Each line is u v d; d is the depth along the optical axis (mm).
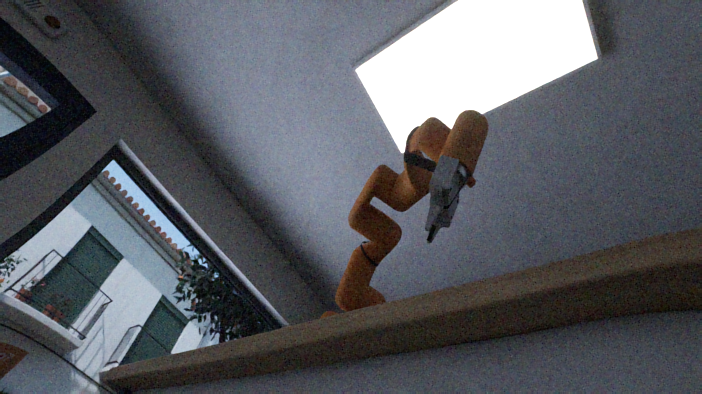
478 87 2116
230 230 3085
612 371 348
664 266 331
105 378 958
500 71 2036
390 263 3185
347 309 1117
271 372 653
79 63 2431
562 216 2489
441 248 2934
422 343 488
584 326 389
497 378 411
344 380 542
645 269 337
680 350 333
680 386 320
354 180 2774
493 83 2082
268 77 2470
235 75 2527
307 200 3017
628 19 1777
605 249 372
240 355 650
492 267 2909
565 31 1840
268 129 2713
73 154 2266
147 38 2537
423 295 482
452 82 2138
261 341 637
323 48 2260
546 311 397
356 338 522
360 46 2195
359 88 2346
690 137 2012
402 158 2556
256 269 3199
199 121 2839
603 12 1784
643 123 2022
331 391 544
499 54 1987
